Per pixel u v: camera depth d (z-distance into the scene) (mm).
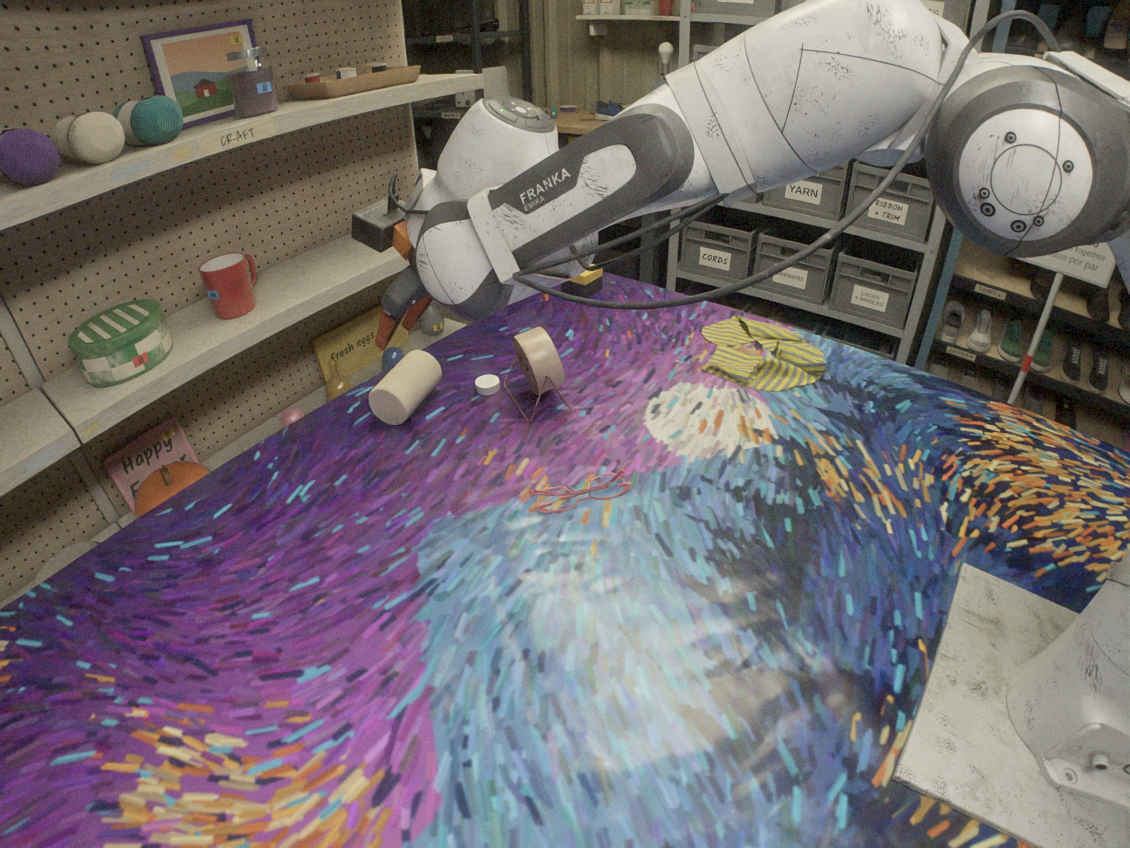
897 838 443
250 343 998
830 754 517
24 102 708
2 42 667
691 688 584
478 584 695
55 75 727
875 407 972
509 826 475
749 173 365
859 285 1975
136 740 509
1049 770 452
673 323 1211
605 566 716
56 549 968
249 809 469
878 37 283
